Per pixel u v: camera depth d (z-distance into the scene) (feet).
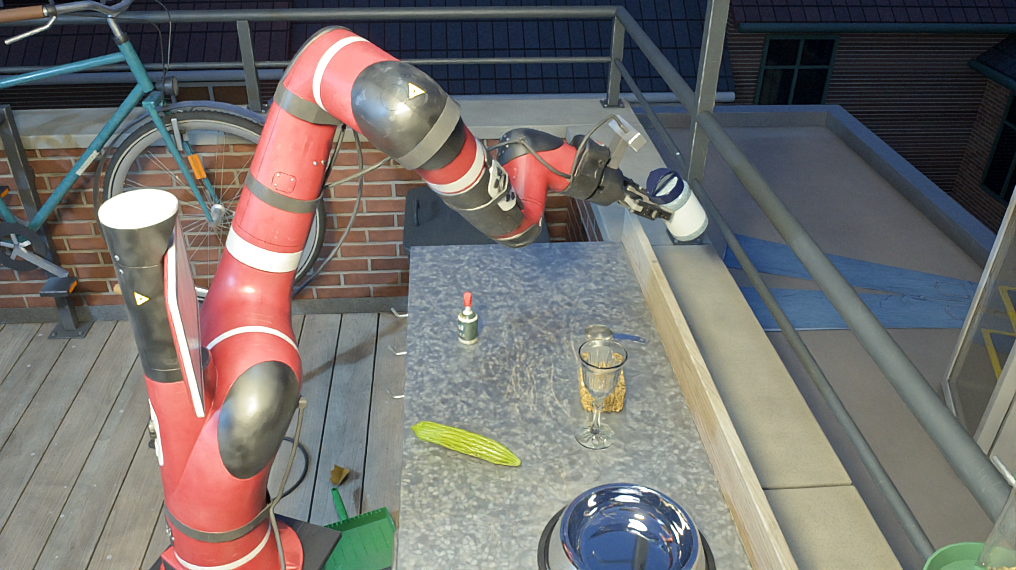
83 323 10.288
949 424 3.323
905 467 8.304
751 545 3.746
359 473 8.174
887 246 12.238
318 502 7.841
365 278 10.331
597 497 3.889
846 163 14.858
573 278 5.877
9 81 7.560
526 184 4.327
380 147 3.203
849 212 13.181
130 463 8.258
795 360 9.824
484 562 3.758
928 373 9.626
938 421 3.359
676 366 4.919
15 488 7.928
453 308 5.535
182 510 3.426
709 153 15.166
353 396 9.179
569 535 3.728
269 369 3.354
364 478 8.234
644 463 4.309
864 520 4.405
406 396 4.754
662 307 5.202
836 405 4.320
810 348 10.033
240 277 3.683
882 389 9.369
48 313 10.271
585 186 4.576
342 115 3.260
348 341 10.061
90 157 8.008
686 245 6.972
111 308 10.298
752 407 5.195
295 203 3.564
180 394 3.174
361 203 9.763
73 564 7.172
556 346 5.181
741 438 4.951
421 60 9.434
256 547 3.688
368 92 3.102
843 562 4.167
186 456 3.321
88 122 9.291
